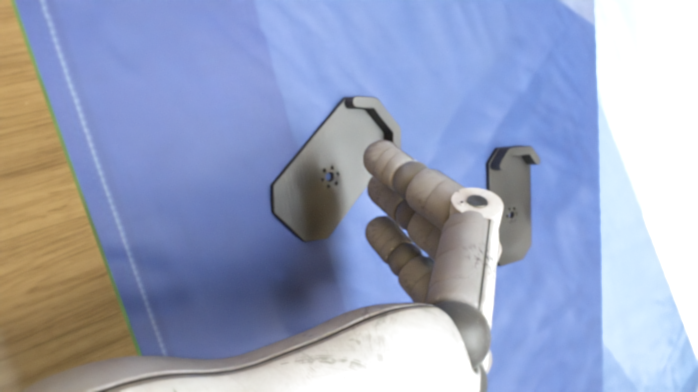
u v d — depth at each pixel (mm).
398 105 271
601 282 398
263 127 230
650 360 457
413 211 199
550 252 357
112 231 198
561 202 359
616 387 427
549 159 347
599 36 368
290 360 106
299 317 249
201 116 214
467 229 152
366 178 259
